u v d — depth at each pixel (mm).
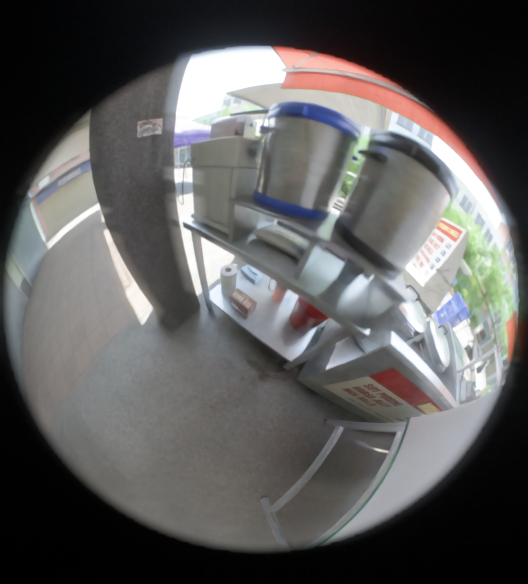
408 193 124
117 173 195
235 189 380
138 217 394
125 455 295
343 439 673
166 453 463
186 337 1035
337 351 661
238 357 1022
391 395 383
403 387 317
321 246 437
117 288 1141
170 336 1010
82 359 602
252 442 658
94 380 566
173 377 835
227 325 1160
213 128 247
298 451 628
